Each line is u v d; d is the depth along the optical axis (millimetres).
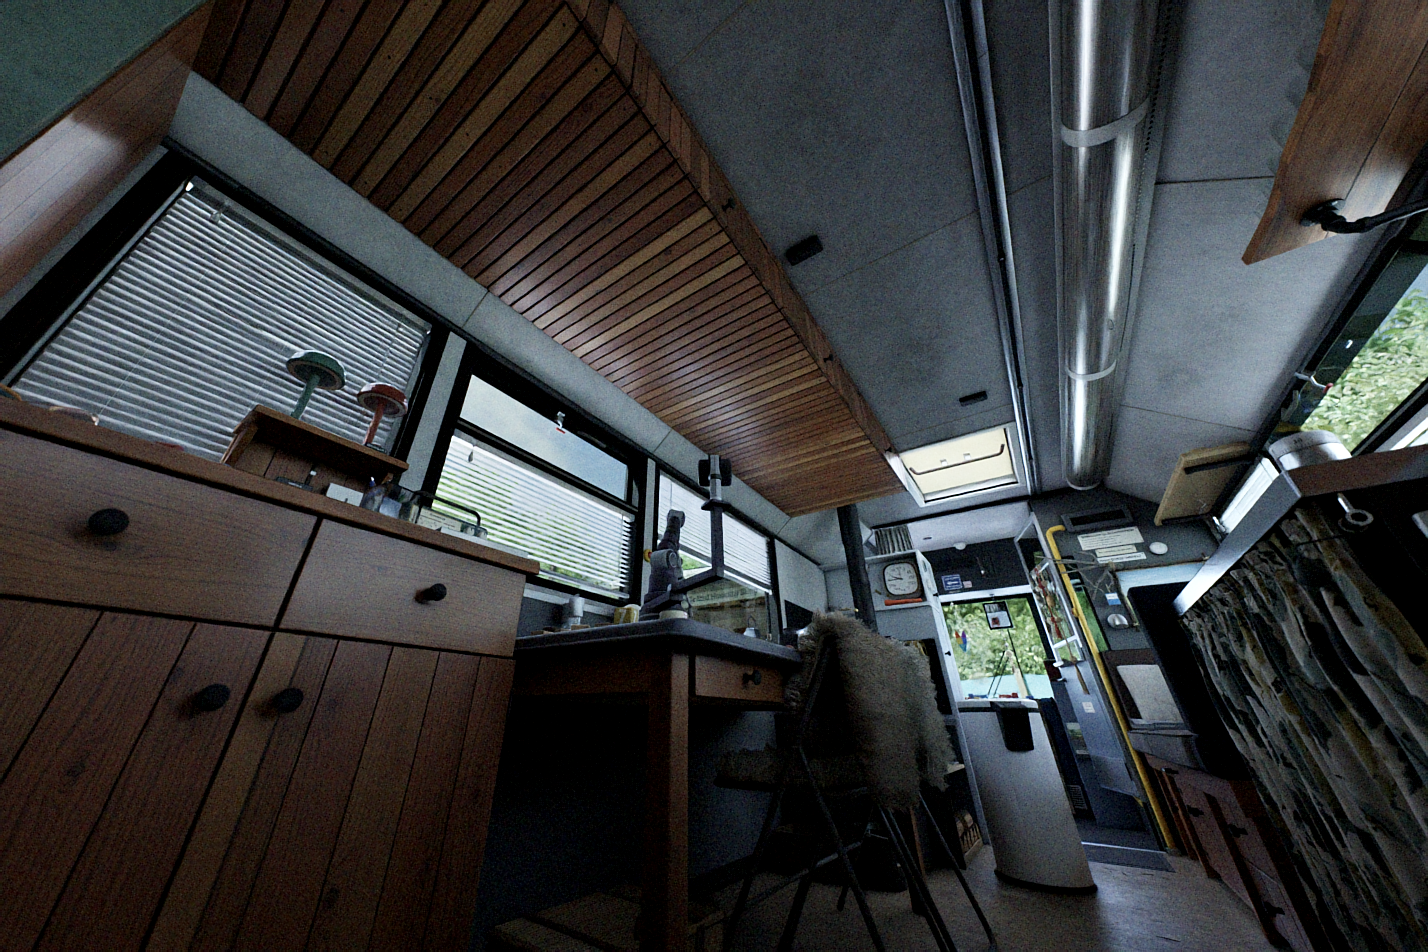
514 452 1637
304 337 1217
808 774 1123
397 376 1389
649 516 2160
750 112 1329
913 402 2514
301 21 968
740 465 2616
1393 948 786
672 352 1828
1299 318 1552
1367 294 1260
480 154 1191
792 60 1223
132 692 562
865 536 4066
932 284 1839
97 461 591
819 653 1206
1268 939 1436
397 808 743
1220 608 1044
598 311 1644
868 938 1448
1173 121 1276
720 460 1218
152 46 759
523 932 904
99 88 691
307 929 625
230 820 597
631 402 2101
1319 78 938
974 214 1585
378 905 692
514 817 1280
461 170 1227
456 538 933
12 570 519
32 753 497
